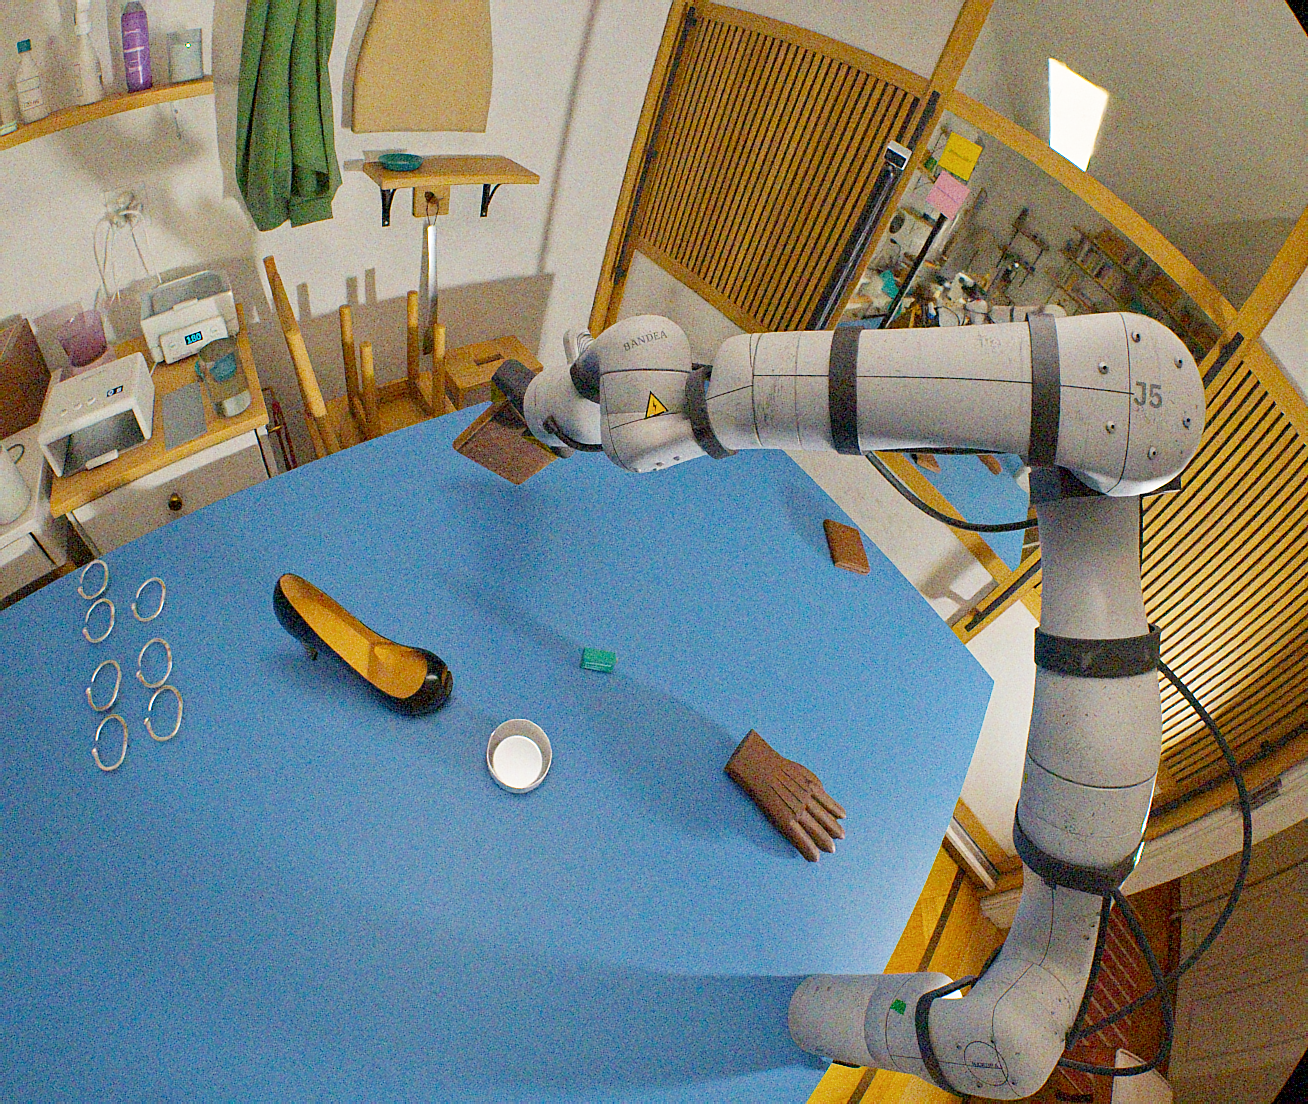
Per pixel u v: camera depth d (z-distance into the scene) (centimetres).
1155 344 14.2
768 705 67.4
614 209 145.5
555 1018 37.1
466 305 134.0
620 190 141.2
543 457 69.3
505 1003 36.8
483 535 70.6
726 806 56.5
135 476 52.0
